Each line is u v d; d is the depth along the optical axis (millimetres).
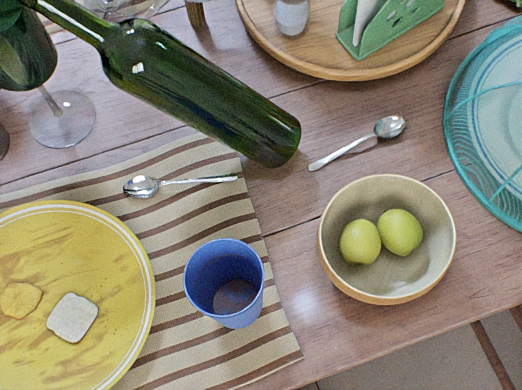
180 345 744
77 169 826
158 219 799
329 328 752
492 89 763
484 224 796
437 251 756
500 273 774
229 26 900
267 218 800
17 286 763
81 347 741
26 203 806
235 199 806
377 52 847
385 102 856
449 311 758
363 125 845
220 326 752
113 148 837
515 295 765
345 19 832
